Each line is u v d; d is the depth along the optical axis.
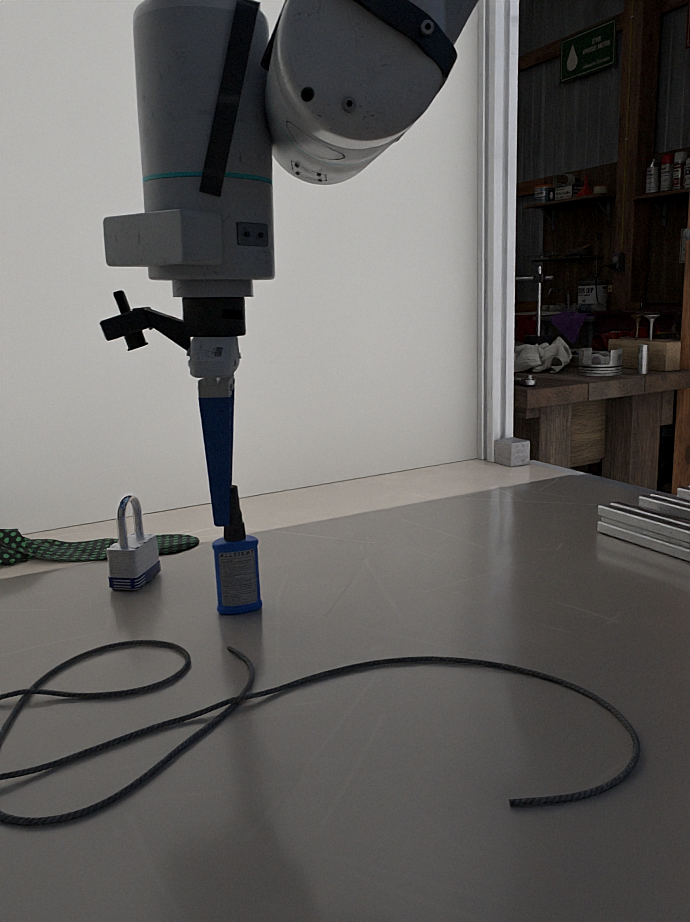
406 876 0.363
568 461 1.668
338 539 0.852
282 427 1.050
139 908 0.351
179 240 0.531
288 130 0.513
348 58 0.438
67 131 0.862
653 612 0.637
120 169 0.894
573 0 4.828
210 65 0.535
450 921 0.337
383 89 0.444
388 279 1.087
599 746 0.458
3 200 0.844
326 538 0.857
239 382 1.009
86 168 0.877
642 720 0.483
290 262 1.013
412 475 1.127
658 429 1.776
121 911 0.350
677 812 0.400
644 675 0.537
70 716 0.513
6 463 0.892
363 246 1.059
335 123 0.448
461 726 0.484
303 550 0.821
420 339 1.130
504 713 0.496
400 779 0.434
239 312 0.607
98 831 0.402
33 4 0.825
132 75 0.883
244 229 0.568
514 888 0.354
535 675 0.539
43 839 0.398
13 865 0.381
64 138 0.861
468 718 0.492
